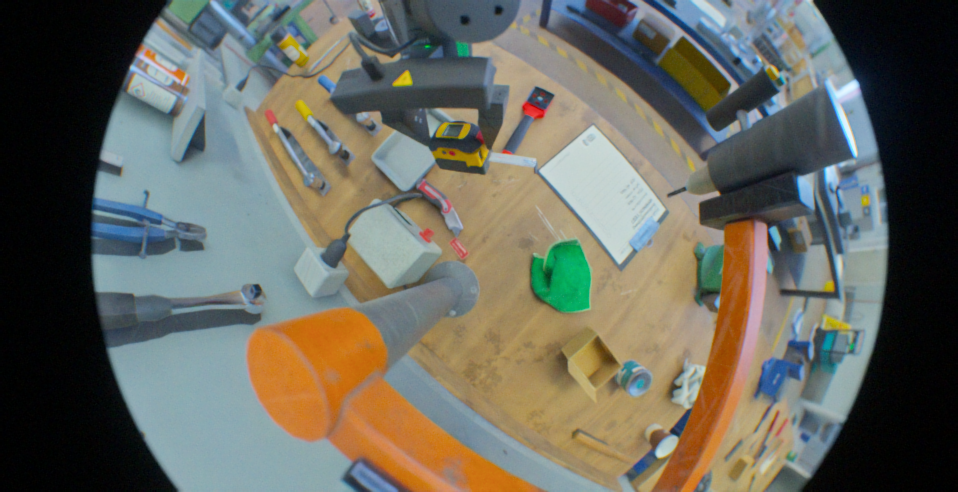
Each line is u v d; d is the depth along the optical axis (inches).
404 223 16.89
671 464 5.88
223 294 5.93
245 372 5.41
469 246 21.16
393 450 3.18
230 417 3.48
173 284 4.04
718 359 6.06
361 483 2.33
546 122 21.99
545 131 21.90
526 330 20.34
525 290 20.66
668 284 20.15
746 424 16.95
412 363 17.83
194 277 5.39
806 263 49.54
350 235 14.73
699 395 6.36
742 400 17.71
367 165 22.24
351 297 18.58
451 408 14.95
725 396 5.01
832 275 22.16
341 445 3.09
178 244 5.07
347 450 3.08
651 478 17.52
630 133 57.28
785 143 3.40
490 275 20.88
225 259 7.95
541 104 21.31
